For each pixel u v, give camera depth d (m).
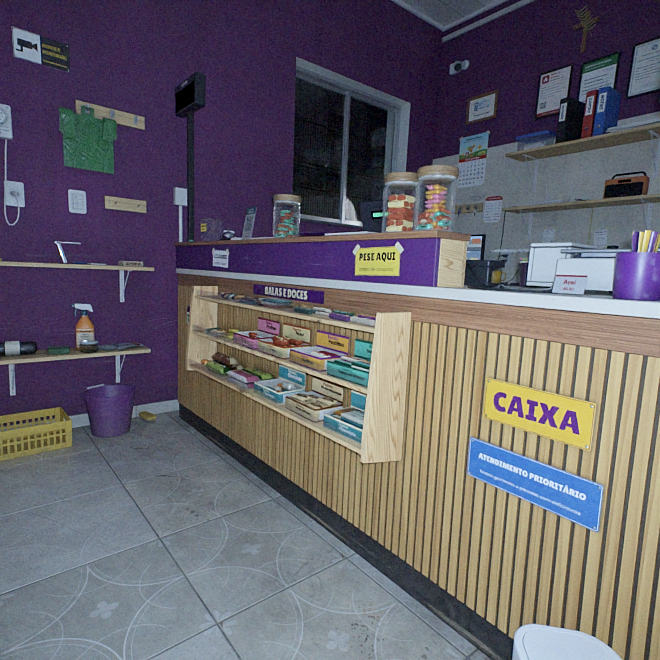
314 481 1.674
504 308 1.045
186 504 1.783
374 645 1.161
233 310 2.125
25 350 2.236
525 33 3.441
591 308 0.900
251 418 2.033
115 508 1.738
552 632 0.807
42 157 2.292
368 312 1.400
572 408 0.935
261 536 1.594
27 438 2.357
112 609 1.246
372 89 3.614
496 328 1.063
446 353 1.187
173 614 1.235
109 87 2.437
